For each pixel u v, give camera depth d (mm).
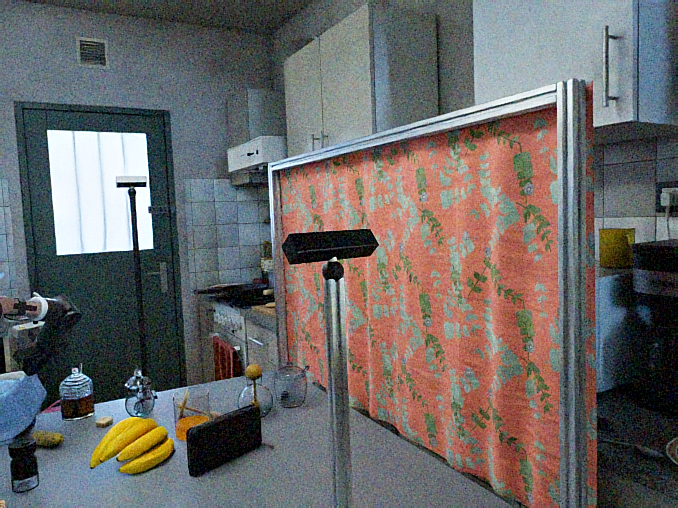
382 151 1323
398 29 1988
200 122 3348
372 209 1376
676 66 1172
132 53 3132
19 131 2867
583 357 830
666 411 1055
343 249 635
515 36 1356
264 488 1093
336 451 652
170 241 3296
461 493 1044
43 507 1053
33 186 2919
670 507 833
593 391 853
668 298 1041
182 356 3359
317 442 1304
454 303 1125
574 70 1215
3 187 2845
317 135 2341
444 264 1147
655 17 1124
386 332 1377
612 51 1132
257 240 3572
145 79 3174
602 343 1153
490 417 1065
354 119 2057
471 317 1082
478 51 1473
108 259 3125
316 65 2302
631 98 1104
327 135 2260
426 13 2048
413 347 1255
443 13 2053
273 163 1837
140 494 1088
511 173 956
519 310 970
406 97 2021
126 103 3129
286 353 1923
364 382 1502
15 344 2795
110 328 3149
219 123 3408
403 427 1322
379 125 1967
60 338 1379
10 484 1152
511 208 962
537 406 943
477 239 1054
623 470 878
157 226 3253
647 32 1113
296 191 1799
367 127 1980
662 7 1135
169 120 3250
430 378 1215
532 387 957
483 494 1037
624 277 1181
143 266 3224
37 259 2945
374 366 1425
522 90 1349
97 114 3059
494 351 1022
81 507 1047
